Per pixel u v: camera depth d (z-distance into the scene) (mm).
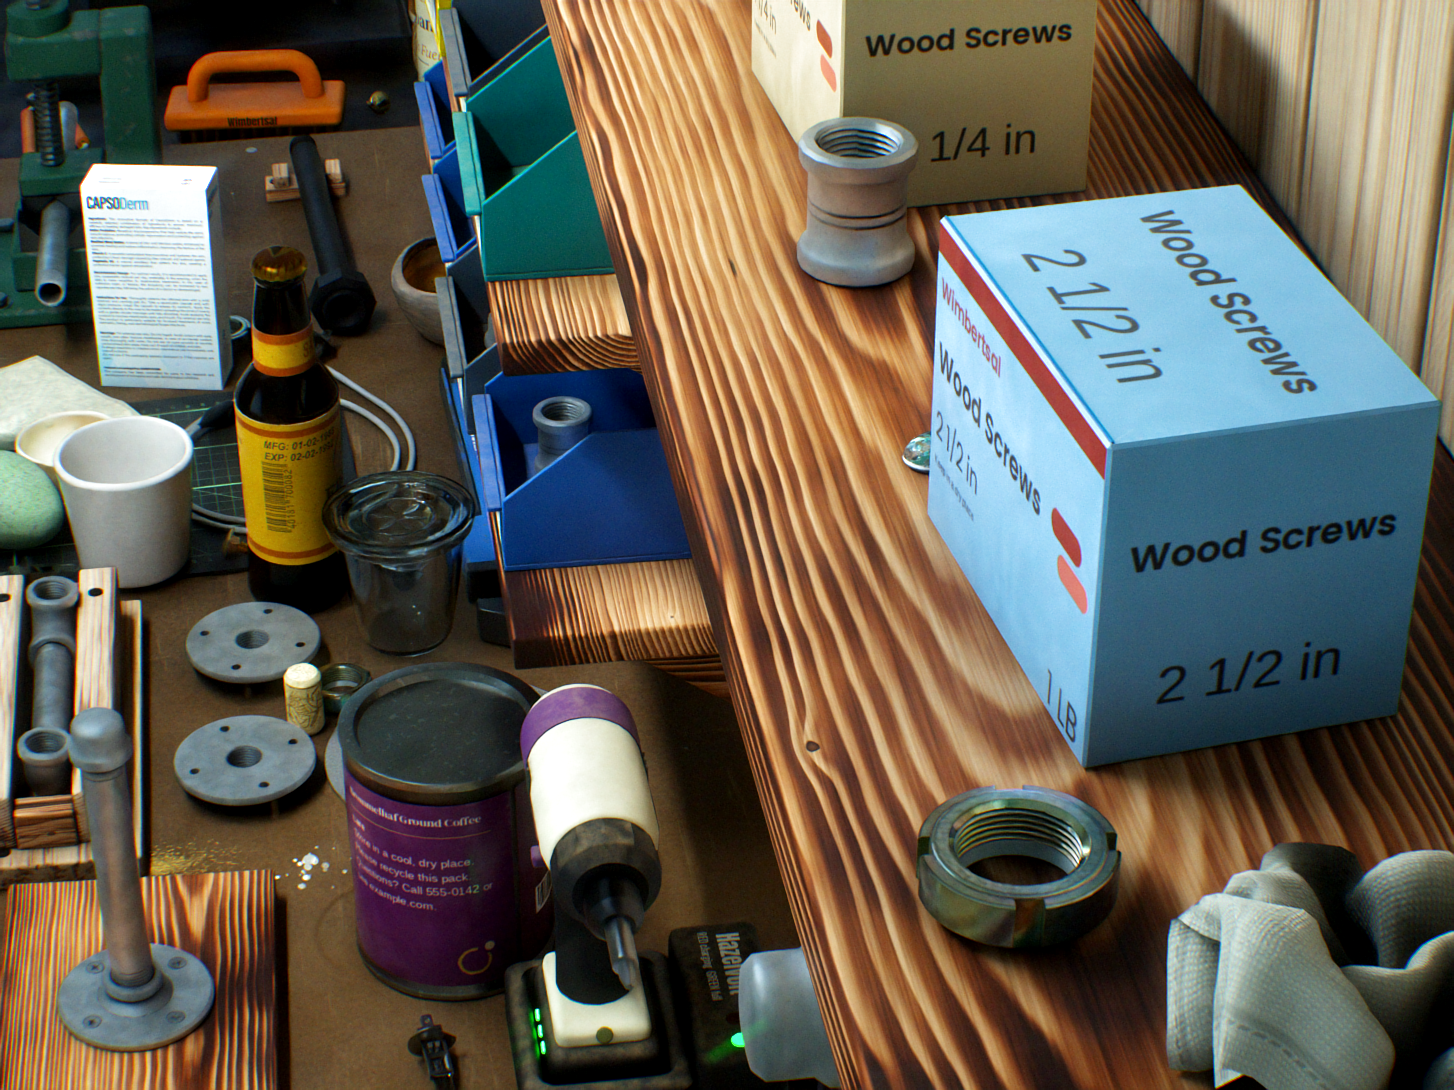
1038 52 811
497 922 1514
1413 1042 518
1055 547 611
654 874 1348
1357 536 601
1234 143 871
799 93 849
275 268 1706
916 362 755
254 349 1743
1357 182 772
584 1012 1449
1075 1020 549
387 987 1541
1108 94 893
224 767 1668
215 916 1557
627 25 934
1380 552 605
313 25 2789
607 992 1453
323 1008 1526
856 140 792
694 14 942
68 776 1624
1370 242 767
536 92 1503
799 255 795
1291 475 589
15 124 2616
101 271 2014
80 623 1728
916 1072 537
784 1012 587
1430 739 622
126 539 1814
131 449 1866
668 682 1771
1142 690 607
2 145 2579
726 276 793
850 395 741
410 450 1982
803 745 620
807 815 601
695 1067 1443
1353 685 621
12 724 1645
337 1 2833
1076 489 594
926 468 709
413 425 2018
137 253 2005
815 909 577
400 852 1487
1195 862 588
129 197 1983
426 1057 1479
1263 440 583
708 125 872
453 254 1722
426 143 1937
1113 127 874
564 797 1367
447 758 1483
